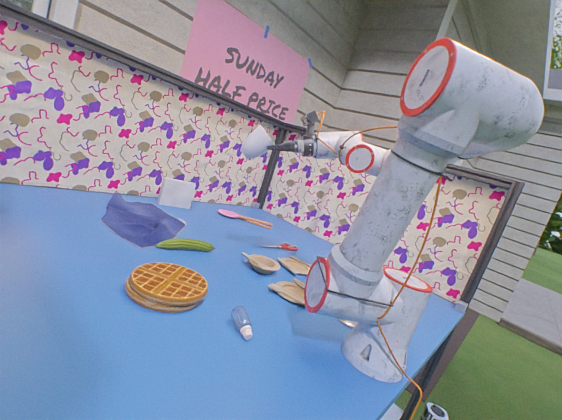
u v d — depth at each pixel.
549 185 3.796
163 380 0.496
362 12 2.321
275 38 1.831
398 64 2.188
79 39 1.079
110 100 1.259
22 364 0.442
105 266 0.776
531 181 3.909
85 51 1.140
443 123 0.465
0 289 0.575
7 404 0.381
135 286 0.668
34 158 1.139
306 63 2.088
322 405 0.551
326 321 0.860
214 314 0.724
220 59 1.625
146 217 1.200
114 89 1.255
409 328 0.671
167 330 0.617
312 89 2.223
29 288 0.605
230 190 1.901
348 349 0.717
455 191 1.406
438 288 1.442
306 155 0.955
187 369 0.535
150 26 1.331
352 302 0.624
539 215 3.845
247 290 0.893
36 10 1.083
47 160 1.177
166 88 1.403
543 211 3.822
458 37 2.310
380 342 0.679
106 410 0.417
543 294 7.068
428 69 0.476
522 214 3.953
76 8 1.114
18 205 0.956
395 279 0.669
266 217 1.902
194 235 1.197
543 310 5.505
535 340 3.704
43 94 1.091
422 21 2.098
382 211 0.553
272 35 1.807
